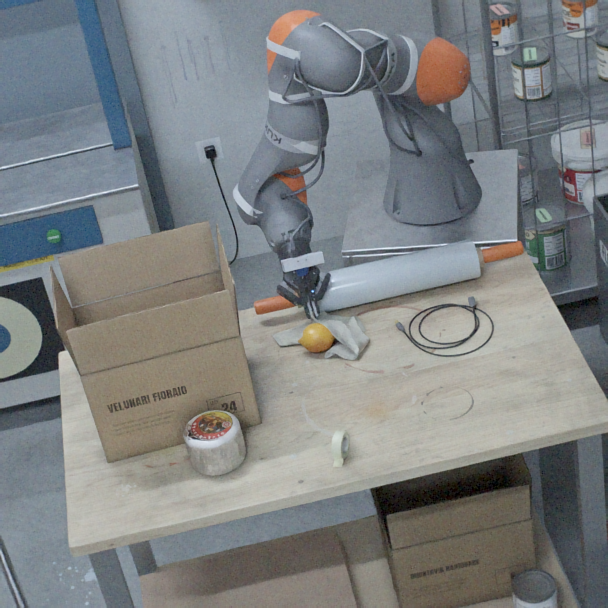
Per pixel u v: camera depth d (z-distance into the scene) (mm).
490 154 3761
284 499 2878
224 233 5112
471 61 4891
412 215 3548
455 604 3456
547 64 4167
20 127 4553
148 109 4800
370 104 4921
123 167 4243
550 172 4995
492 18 4410
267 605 3504
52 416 4628
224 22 4673
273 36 3084
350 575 3604
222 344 2931
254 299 4964
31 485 4377
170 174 4948
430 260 3298
